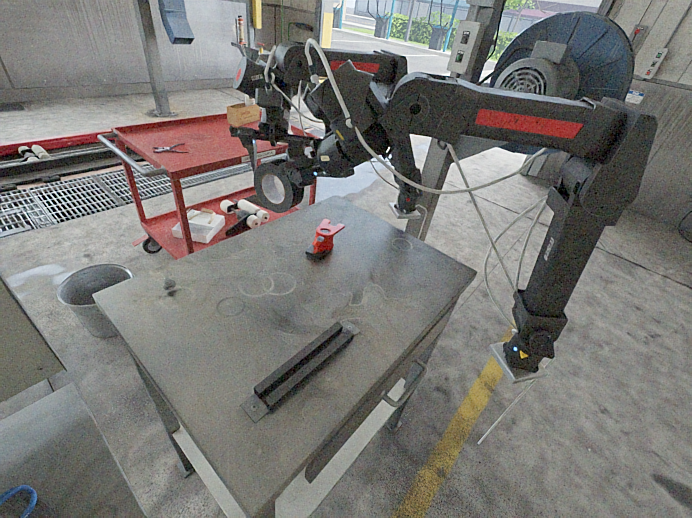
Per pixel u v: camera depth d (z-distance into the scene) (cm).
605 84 142.0
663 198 335.1
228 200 227.7
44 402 72.3
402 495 119.7
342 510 113.9
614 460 139.9
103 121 362.5
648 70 301.6
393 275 80.8
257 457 45.7
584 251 44.9
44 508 55.3
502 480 128.0
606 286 239.9
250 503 41.5
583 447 142.7
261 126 64.4
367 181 328.9
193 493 112.2
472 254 250.0
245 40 539.8
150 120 383.6
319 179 318.2
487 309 203.9
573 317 208.4
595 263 262.9
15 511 55.7
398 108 37.3
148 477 114.1
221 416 49.3
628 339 199.2
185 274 71.8
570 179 41.9
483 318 197.2
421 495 120.5
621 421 155.0
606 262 266.3
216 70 528.3
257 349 59.3
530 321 53.3
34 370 68.7
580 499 126.3
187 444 97.1
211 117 193.0
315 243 81.5
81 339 152.0
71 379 137.0
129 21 418.0
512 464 133.2
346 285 75.7
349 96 38.3
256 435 47.9
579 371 175.1
